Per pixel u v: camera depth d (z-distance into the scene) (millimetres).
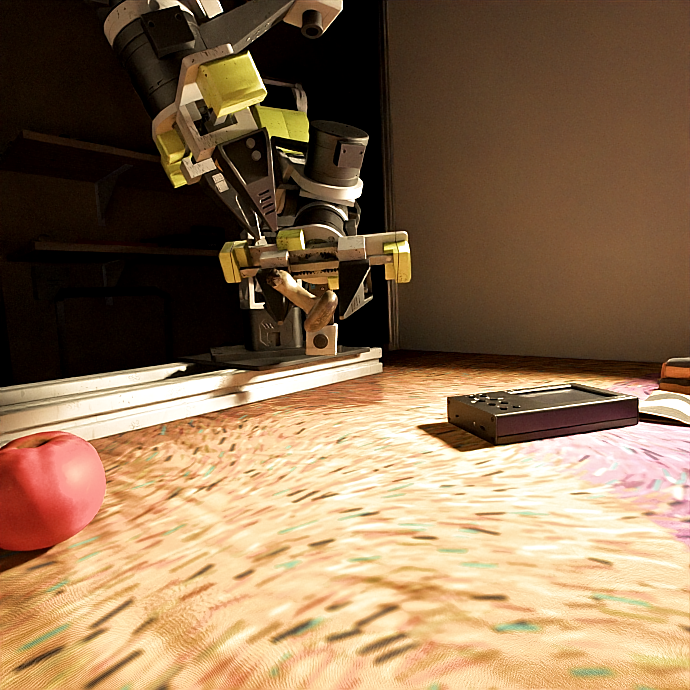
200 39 299
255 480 318
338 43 2431
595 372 658
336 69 2427
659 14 670
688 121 660
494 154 858
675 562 202
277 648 163
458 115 899
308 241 409
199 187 1742
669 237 689
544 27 777
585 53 740
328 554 221
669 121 675
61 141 1231
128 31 278
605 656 153
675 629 163
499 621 171
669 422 403
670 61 667
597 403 389
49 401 426
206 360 630
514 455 342
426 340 1003
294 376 617
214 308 1963
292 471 331
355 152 413
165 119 294
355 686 145
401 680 147
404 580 198
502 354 888
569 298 794
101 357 1648
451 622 172
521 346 860
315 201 452
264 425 458
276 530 247
